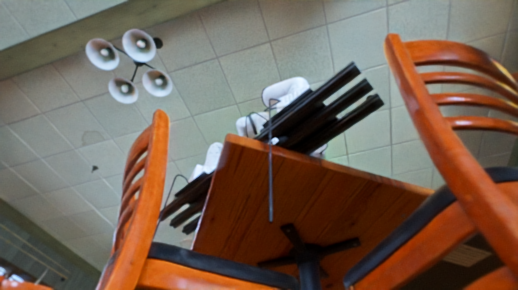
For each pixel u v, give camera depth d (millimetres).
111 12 2504
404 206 915
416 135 3638
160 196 656
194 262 599
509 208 361
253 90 3232
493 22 2745
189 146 3756
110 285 473
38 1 2626
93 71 3078
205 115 3448
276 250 1081
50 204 4527
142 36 2238
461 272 606
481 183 398
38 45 2688
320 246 1056
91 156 3869
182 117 3465
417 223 511
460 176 428
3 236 4345
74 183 4213
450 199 459
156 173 685
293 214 940
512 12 2688
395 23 2759
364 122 3510
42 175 4106
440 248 453
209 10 2687
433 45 673
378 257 584
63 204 4527
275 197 886
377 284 570
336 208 920
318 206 914
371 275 594
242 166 802
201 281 579
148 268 548
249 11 2694
